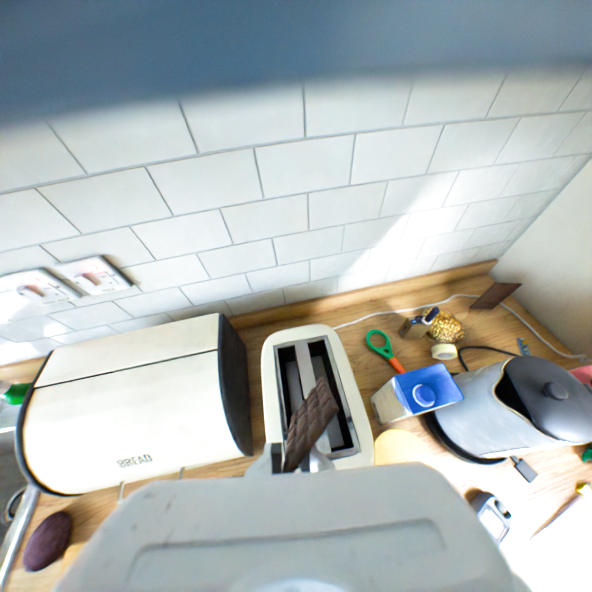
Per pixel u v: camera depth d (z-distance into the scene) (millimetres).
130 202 291
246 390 472
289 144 282
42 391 344
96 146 234
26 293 346
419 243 505
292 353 394
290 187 329
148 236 337
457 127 309
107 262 350
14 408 491
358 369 514
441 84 262
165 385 347
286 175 313
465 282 667
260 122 255
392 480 118
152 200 296
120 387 345
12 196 249
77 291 387
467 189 407
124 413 331
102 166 250
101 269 352
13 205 256
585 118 338
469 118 303
